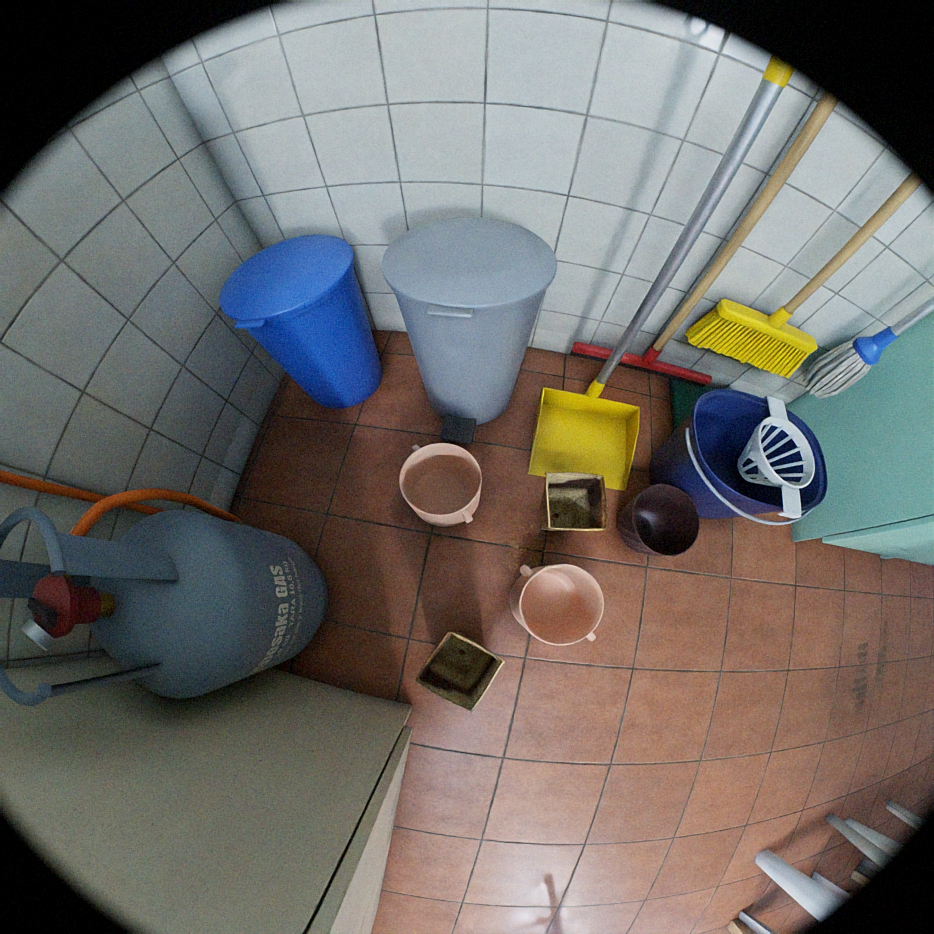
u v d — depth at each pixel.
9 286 0.158
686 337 0.672
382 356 0.846
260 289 0.431
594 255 0.529
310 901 0.137
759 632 0.648
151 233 0.322
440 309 0.384
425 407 0.801
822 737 0.551
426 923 0.445
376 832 0.274
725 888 0.431
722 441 0.704
